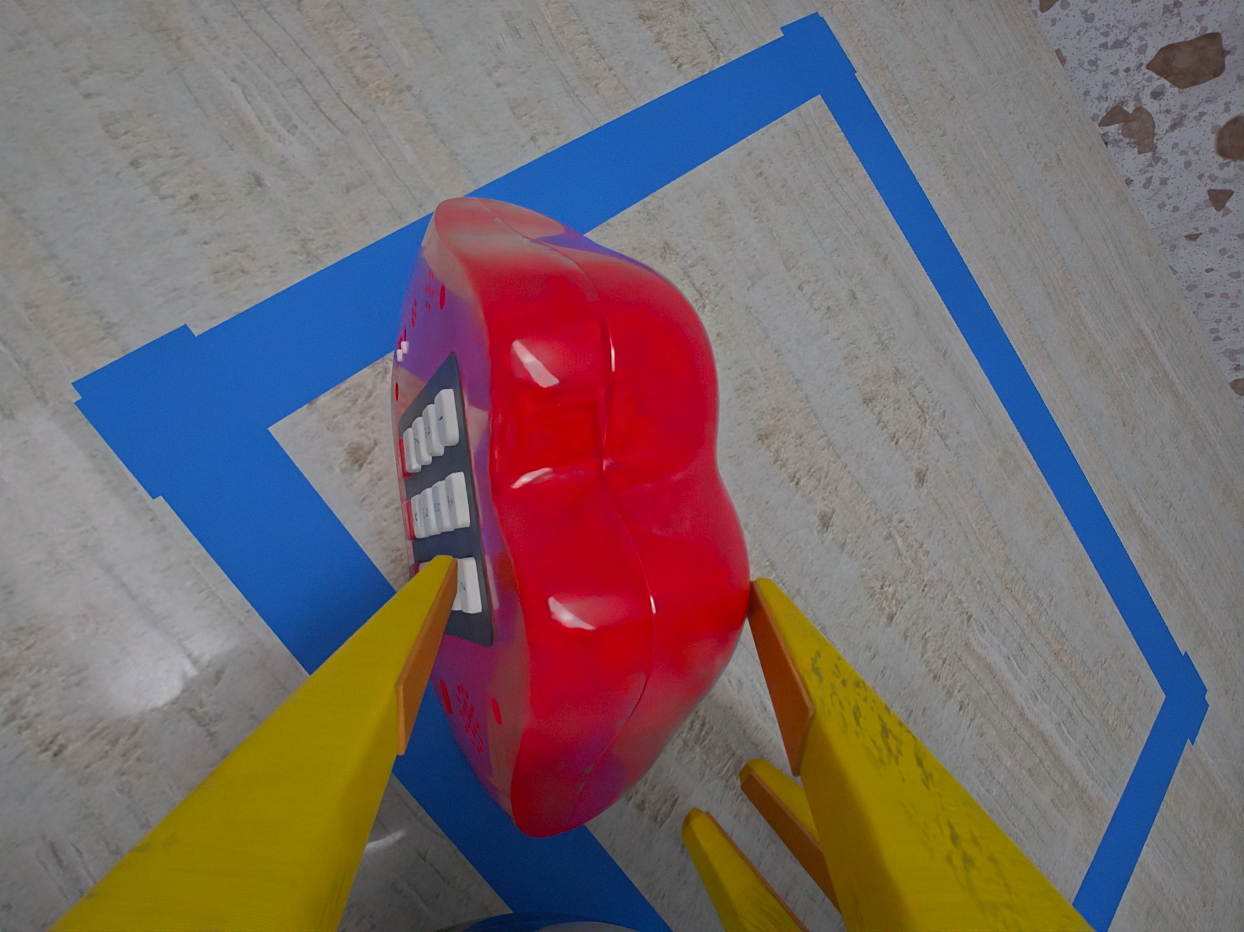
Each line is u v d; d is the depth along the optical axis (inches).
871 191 16.03
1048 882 3.42
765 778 6.21
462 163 11.44
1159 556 19.25
